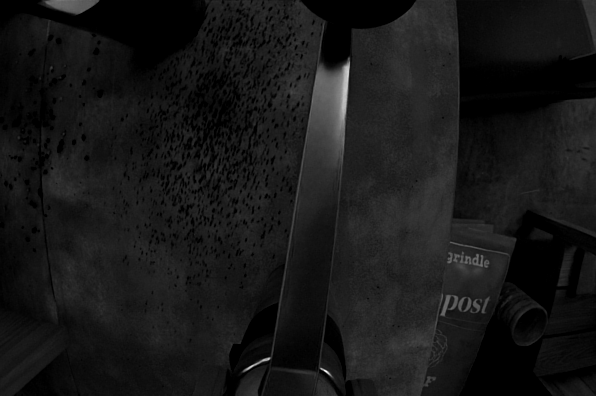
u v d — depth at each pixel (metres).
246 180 0.246
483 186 1.075
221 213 0.251
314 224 0.112
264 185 0.246
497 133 1.045
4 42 0.240
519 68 0.757
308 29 0.228
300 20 0.227
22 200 0.261
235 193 0.248
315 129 0.110
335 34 0.108
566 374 1.049
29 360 0.215
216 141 0.243
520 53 0.750
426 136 0.234
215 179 0.247
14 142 0.253
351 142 0.238
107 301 0.268
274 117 0.239
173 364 0.273
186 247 0.256
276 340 0.114
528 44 0.744
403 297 0.253
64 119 0.247
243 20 0.229
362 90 0.232
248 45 0.232
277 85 0.235
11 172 0.258
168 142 0.245
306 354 0.115
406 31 0.224
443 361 0.823
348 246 0.249
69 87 0.243
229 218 0.251
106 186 0.253
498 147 1.053
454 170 0.237
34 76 0.243
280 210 0.248
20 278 0.273
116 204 0.255
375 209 0.244
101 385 0.285
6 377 0.186
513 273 1.111
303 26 0.228
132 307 0.267
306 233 0.112
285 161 0.243
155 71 0.238
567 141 1.029
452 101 0.229
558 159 1.041
